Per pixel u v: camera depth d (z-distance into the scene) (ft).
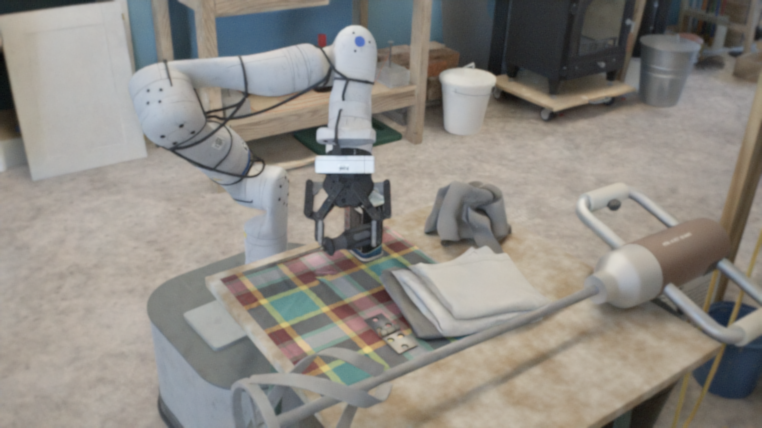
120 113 9.603
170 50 9.565
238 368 4.807
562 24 10.799
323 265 4.093
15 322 6.730
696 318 3.658
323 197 9.097
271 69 3.736
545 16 11.021
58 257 7.715
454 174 9.795
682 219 8.875
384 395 2.909
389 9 11.691
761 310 3.744
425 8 9.704
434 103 11.429
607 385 3.311
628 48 11.427
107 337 6.592
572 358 3.468
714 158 10.512
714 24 15.310
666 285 3.771
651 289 3.709
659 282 3.729
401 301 3.691
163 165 9.752
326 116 9.581
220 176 4.242
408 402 3.173
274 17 10.619
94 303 7.031
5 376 6.089
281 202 4.907
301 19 10.878
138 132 9.795
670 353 3.522
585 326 3.689
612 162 10.280
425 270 3.884
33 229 8.199
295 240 8.166
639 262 3.690
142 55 9.767
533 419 3.110
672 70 11.886
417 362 3.086
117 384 6.064
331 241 3.694
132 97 3.589
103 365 6.263
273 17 10.610
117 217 8.496
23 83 8.854
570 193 9.398
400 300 3.699
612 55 11.498
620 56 11.621
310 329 3.590
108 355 6.378
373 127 10.863
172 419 5.539
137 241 8.046
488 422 3.086
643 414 5.117
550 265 4.178
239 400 2.847
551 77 11.232
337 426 3.005
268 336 3.534
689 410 5.999
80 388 6.006
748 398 6.133
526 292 3.814
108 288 7.254
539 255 4.270
